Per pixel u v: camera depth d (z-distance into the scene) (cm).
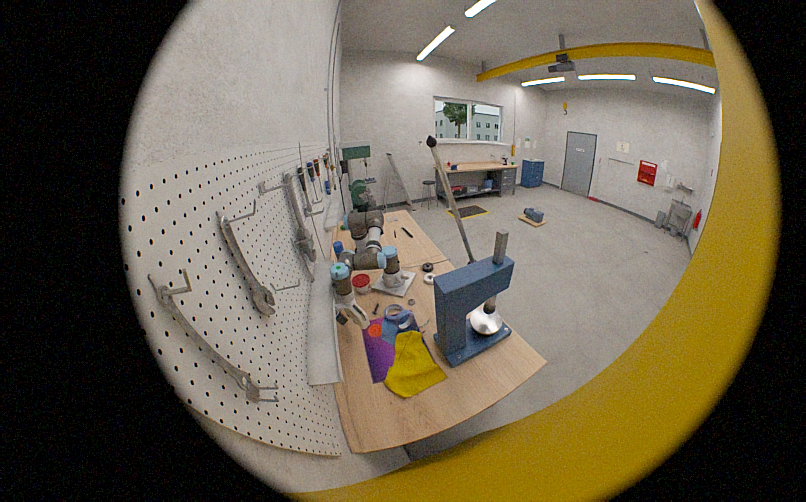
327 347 33.6
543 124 628.7
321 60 99.2
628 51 122.9
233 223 18.1
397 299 84.9
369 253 60.4
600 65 262.5
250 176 25.4
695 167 187.0
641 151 339.9
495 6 168.2
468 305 48.2
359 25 196.4
